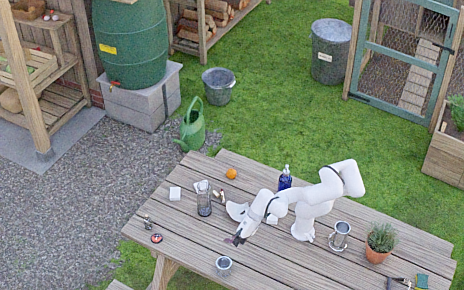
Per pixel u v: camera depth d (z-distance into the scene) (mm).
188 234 2739
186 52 5039
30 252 3679
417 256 2506
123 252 3621
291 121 4384
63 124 4482
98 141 4400
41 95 4691
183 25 5042
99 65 4322
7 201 4030
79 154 4314
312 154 4104
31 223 3859
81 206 3932
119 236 3716
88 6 3885
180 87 4806
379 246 2404
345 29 4333
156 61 3970
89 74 4435
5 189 4120
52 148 4271
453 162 3615
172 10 4948
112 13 3588
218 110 4545
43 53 4120
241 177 2974
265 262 2583
